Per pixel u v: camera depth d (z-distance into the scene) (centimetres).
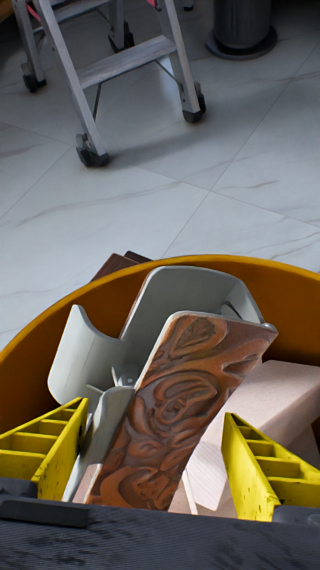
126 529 7.3
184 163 172.5
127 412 16.8
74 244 156.5
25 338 31.8
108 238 156.3
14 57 229.5
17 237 161.3
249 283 34.6
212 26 224.5
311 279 31.7
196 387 16.6
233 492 14.4
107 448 17.9
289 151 169.8
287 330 36.0
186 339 15.4
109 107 197.2
